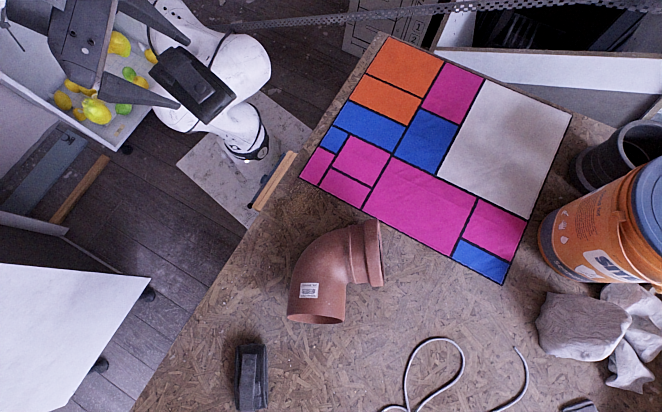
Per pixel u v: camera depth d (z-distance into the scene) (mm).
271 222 665
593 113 840
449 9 896
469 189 670
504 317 596
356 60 1706
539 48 1679
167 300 1377
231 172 907
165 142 1602
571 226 533
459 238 641
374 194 674
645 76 696
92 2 317
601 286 606
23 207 1508
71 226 1490
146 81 1457
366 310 608
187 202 1504
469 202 662
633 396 552
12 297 764
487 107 726
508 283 614
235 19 1817
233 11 1834
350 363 583
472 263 626
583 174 643
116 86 328
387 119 725
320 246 548
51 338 934
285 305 616
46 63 1424
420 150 700
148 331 1343
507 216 651
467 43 1265
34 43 1351
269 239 655
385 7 1466
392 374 575
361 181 684
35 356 911
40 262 949
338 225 659
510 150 693
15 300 775
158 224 1477
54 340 948
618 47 1278
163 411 571
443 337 590
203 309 619
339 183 684
